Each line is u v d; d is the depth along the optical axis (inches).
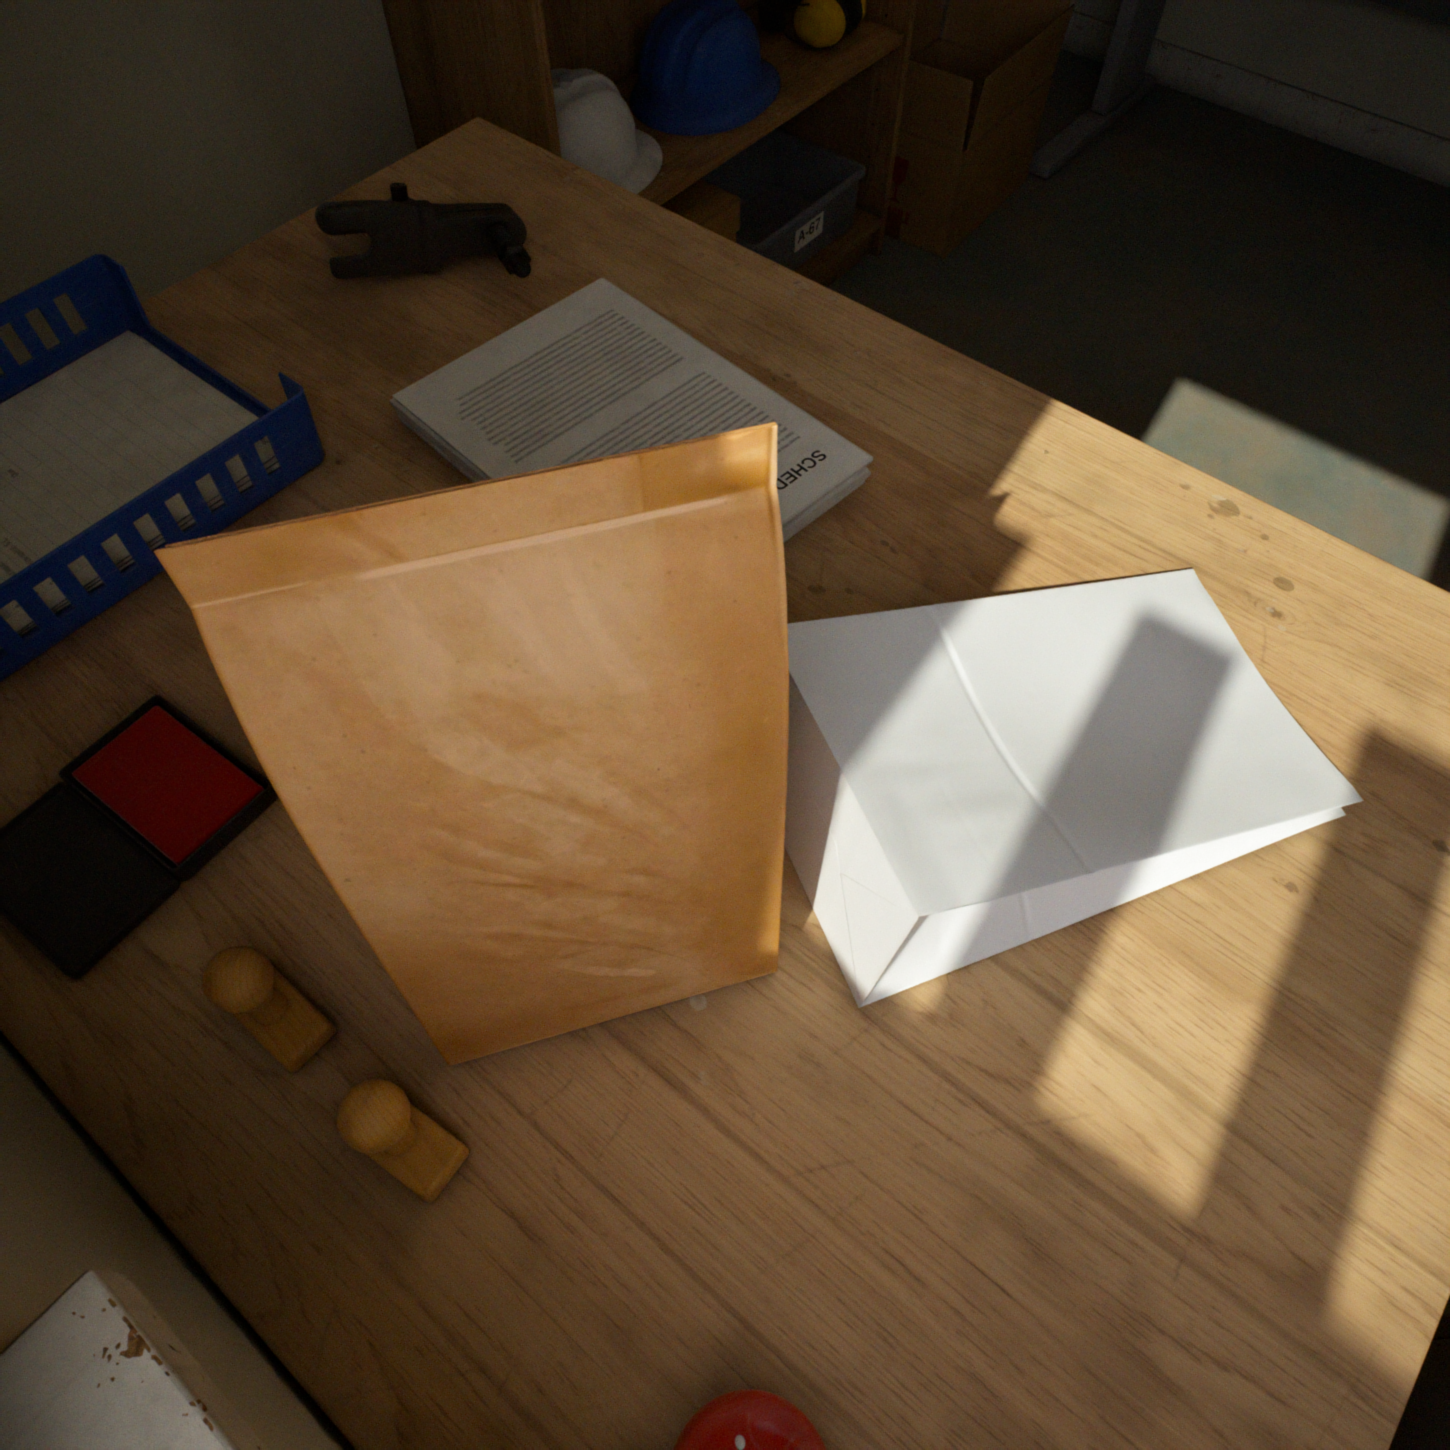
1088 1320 19.26
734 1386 18.69
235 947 20.14
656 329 33.09
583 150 60.14
